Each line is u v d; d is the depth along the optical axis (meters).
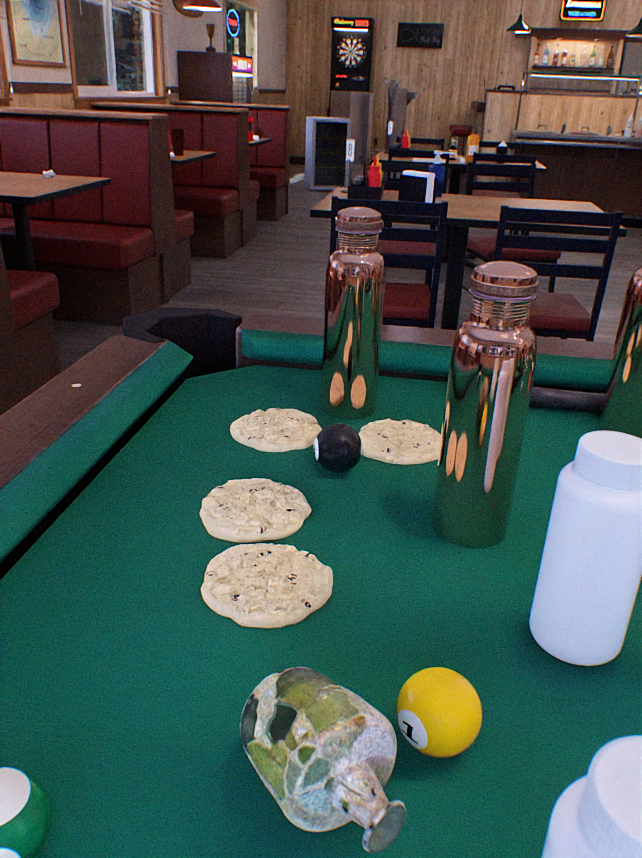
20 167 4.032
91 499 0.781
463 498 0.704
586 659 0.565
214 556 0.695
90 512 0.758
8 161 4.032
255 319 1.248
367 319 0.941
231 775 0.475
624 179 7.370
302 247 6.031
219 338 1.268
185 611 0.621
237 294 4.593
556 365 1.110
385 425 0.948
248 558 0.671
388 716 0.525
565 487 0.535
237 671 0.560
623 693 0.554
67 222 4.095
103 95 5.983
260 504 0.758
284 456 0.889
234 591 0.629
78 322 3.939
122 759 0.483
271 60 11.111
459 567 0.694
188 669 0.560
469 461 0.687
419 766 0.487
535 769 0.488
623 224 7.626
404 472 0.864
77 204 4.046
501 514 0.714
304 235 6.528
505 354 0.641
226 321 1.249
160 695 0.535
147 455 0.878
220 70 7.269
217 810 0.452
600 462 0.516
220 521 0.730
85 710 0.520
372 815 0.397
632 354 0.928
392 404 1.050
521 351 0.644
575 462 0.549
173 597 0.637
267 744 0.430
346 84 11.845
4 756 0.482
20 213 3.302
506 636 0.608
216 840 0.434
